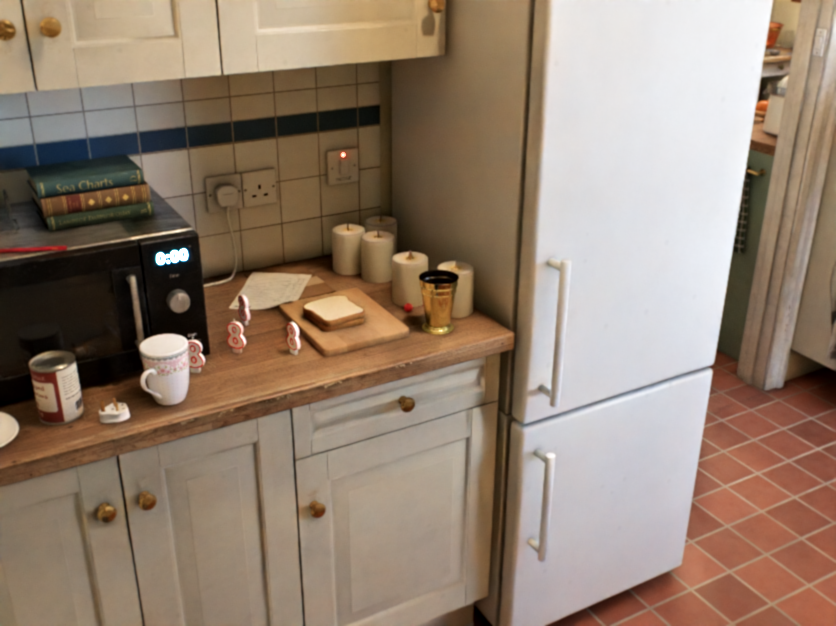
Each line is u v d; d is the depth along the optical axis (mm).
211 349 1895
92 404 1691
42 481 1599
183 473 1742
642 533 2438
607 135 1860
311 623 2049
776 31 6309
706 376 2323
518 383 2032
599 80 1797
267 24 1768
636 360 2164
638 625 2442
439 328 1965
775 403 3504
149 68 1682
